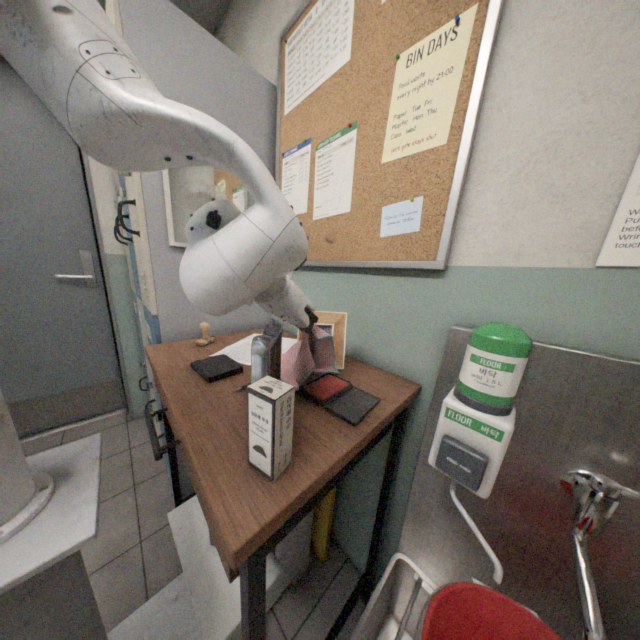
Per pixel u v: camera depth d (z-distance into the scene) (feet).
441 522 1.682
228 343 2.404
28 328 3.937
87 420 4.729
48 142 3.634
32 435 4.238
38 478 1.008
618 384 0.989
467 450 1.156
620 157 0.968
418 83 1.462
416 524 1.845
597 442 1.057
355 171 1.903
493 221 1.309
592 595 0.835
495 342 1.077
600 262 1.035
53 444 4.086
